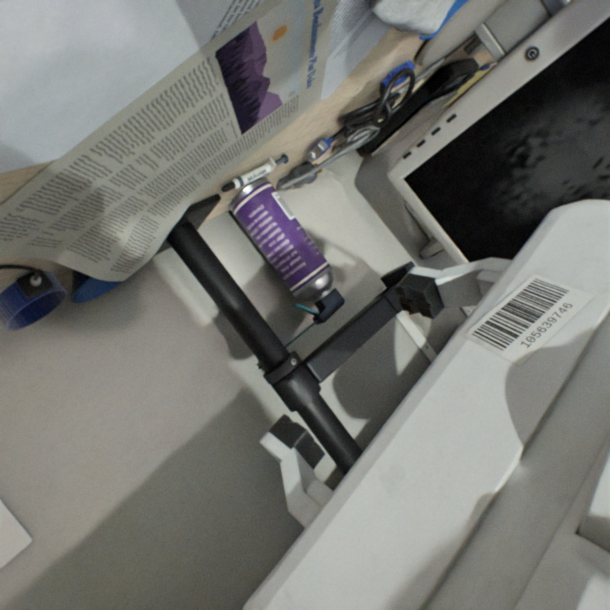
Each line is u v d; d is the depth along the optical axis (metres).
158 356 0.488
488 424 0.122
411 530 0.111
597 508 0.091
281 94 0.360
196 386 0.500
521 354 0.133
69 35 0.166
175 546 0.426
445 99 0.794
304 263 0.550
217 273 0.482
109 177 0.292
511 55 0.502
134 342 0.478
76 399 0.426
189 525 0.441
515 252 0.630
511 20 0.508
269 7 0.238
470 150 0.587
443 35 0.481
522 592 0.093
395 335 0.737
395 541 0.110
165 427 0.463
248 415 0.523
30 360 0.415
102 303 0.475
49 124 0.205
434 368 0.144
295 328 0.617
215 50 0.242
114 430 0.434
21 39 0.154
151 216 0.403
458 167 0.607
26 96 0.179
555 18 0.463
